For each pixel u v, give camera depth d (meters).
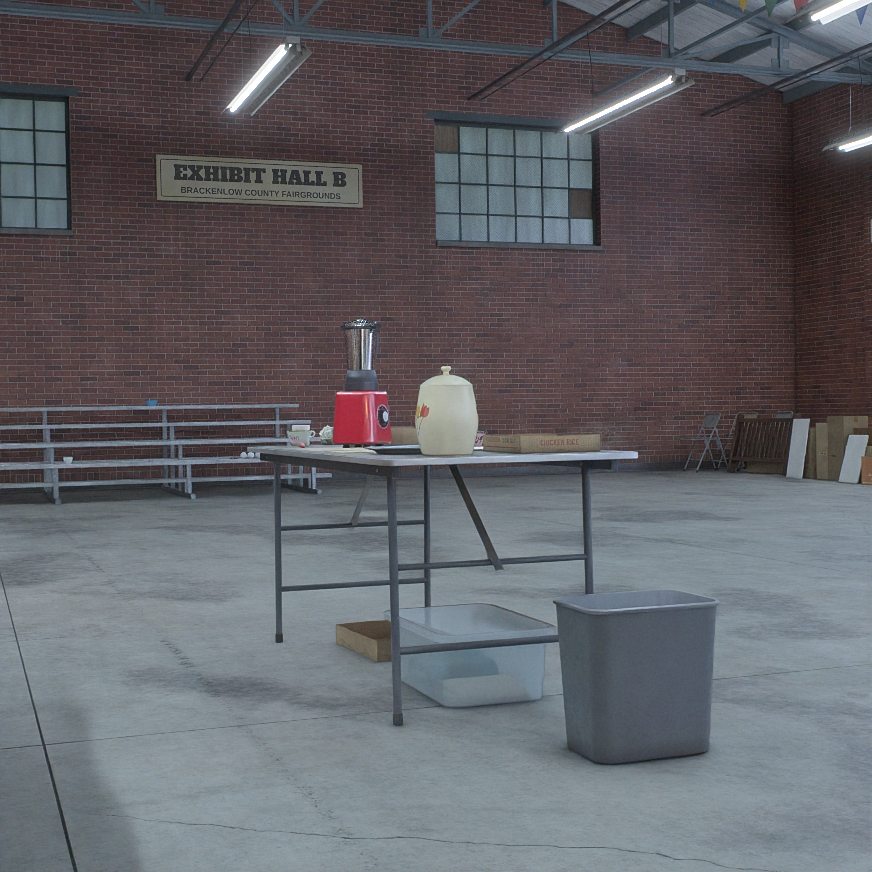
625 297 18.221
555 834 2.677
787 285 19.112
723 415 18.773
